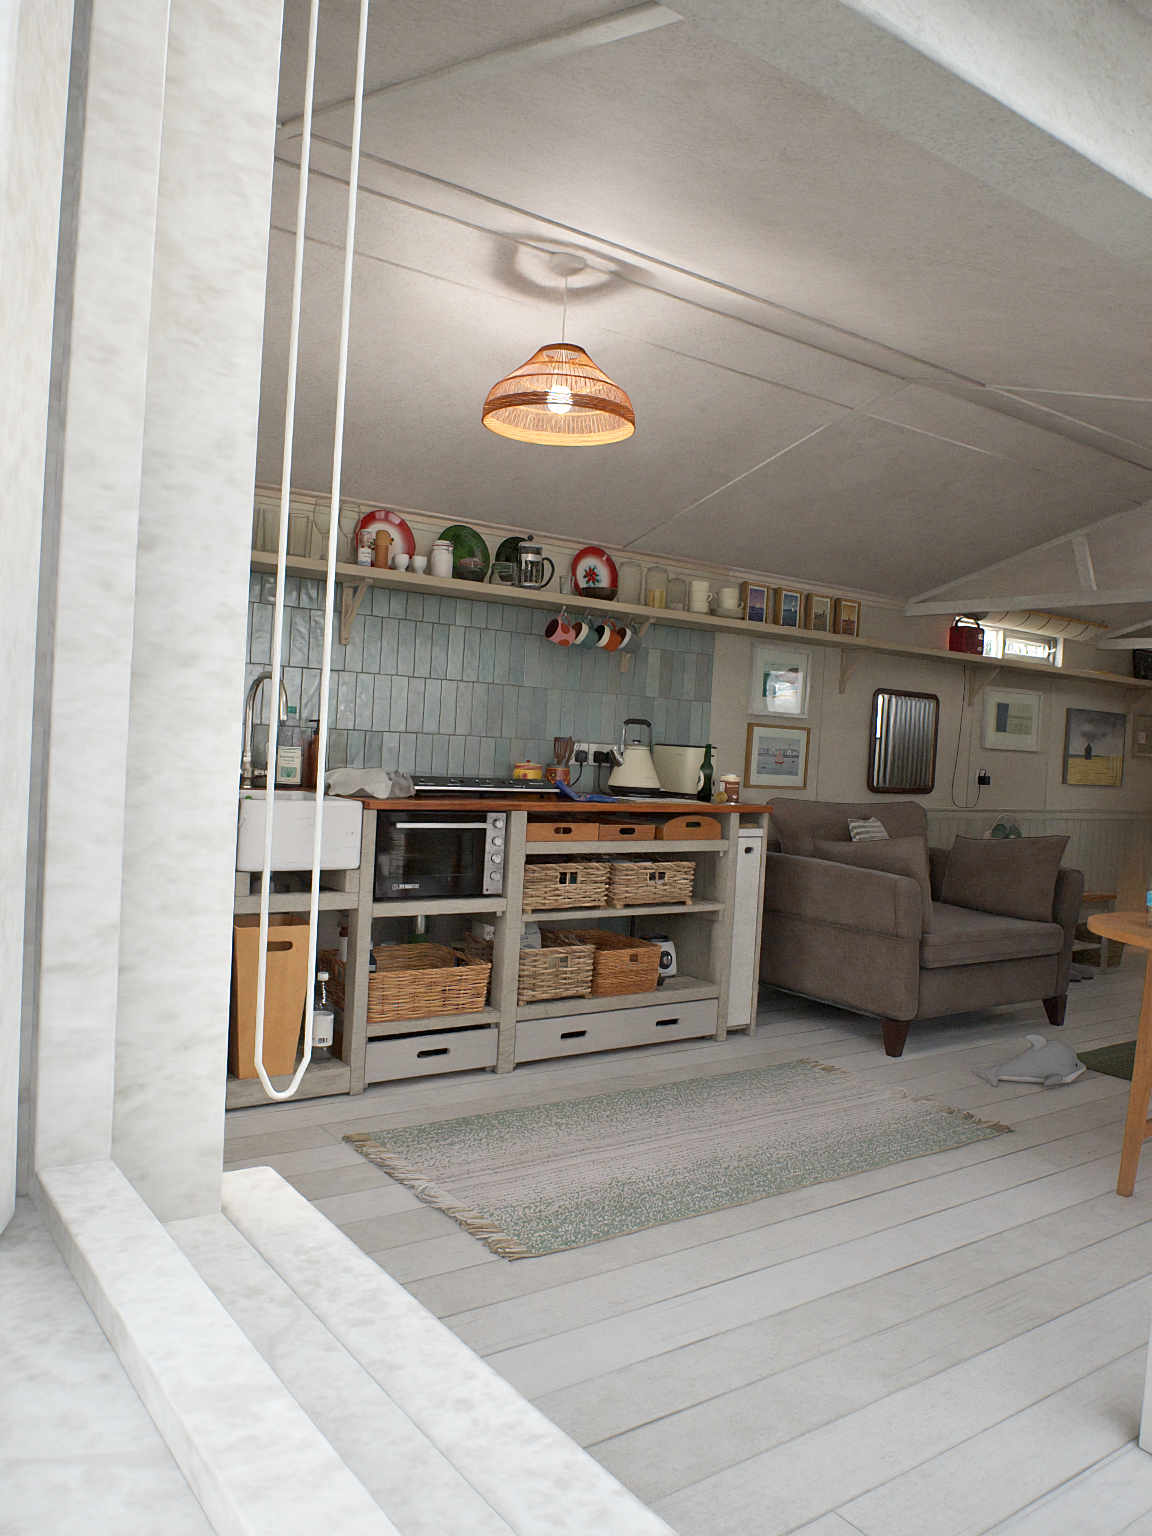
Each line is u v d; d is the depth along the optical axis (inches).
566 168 76.49
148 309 11.95
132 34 11.68
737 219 80.05
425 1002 142.25
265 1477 7.12
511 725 173.52
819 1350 83.64
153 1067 14.09
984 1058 168.75
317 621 154.61
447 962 156.58
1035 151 53.99
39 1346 9.13
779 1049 168.15
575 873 164.43
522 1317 86.31
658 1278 93.91
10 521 9.97
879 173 62.55
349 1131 124.22
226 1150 116.50
